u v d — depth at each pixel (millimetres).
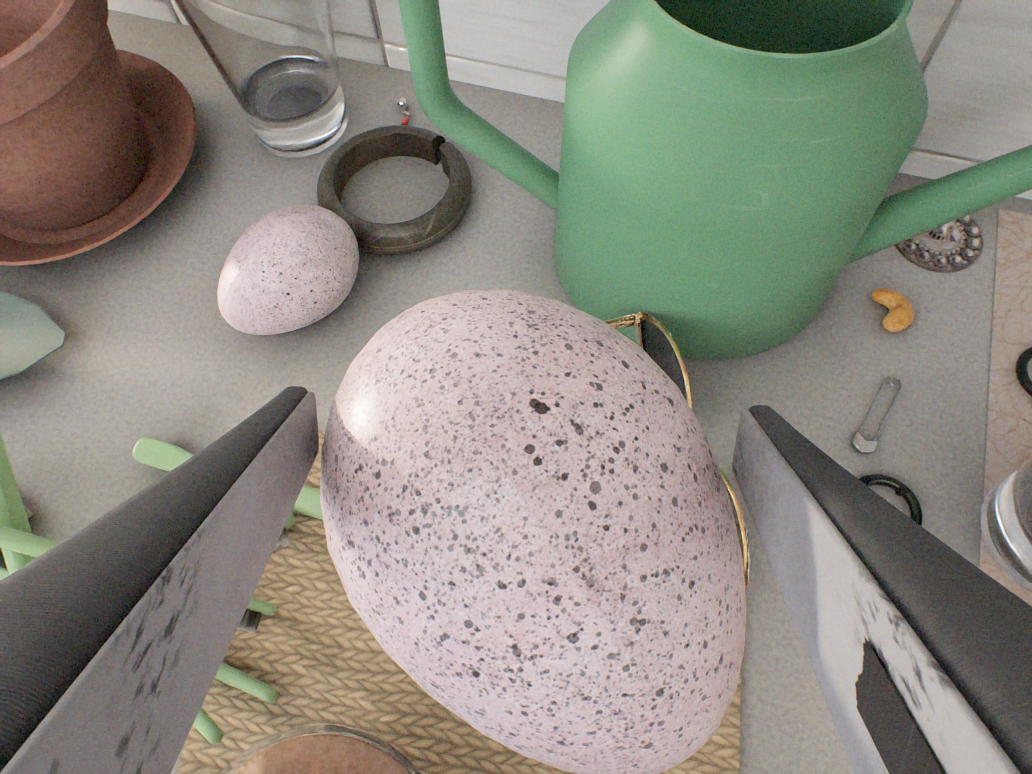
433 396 99
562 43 451
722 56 266
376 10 475
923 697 61
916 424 387
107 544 72
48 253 432
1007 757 52
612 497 95
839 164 287
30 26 444
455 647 98
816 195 293
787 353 407
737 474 115
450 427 97
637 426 100
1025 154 321
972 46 378
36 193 415
